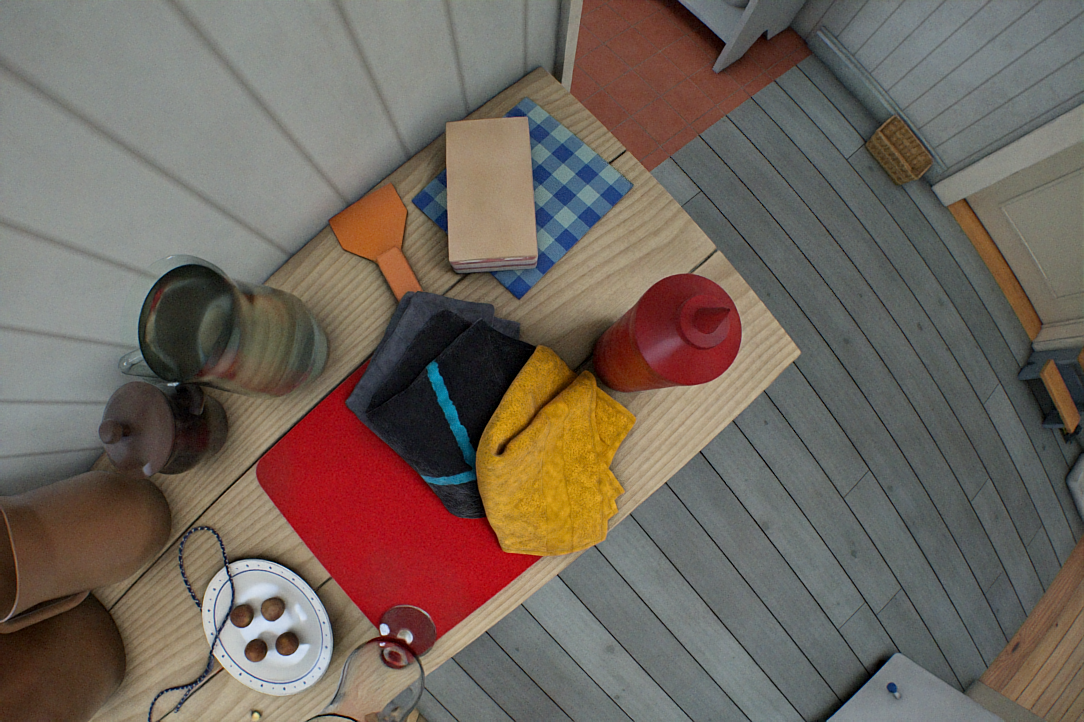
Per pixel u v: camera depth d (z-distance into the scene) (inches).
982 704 44.50
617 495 17.57
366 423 16.72
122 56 7.08
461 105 17.75
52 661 12.85
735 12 46.02
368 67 12.67
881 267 50.43
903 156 50.76
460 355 15.12
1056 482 49.48
